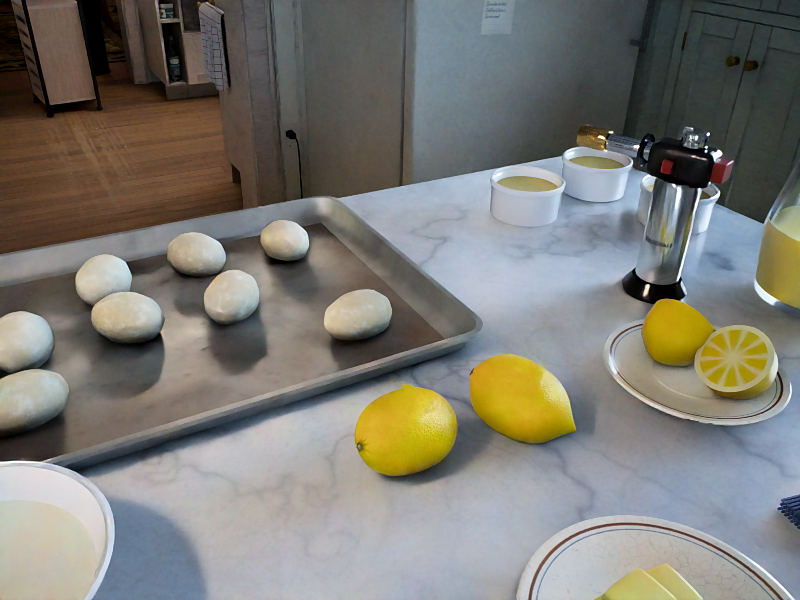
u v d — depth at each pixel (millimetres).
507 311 677
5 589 362
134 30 4767
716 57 2161
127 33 4762
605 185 899
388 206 889
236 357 601
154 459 498
